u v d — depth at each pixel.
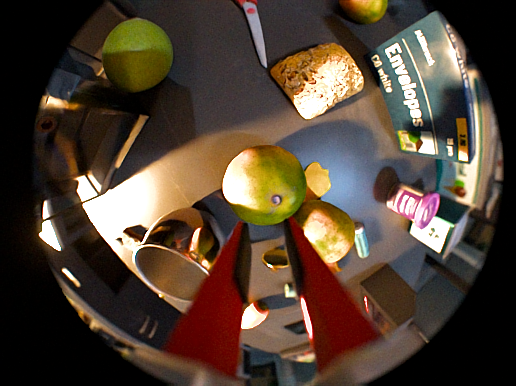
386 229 0.226
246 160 0.121
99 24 0.317
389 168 0.197
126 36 0.061
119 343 0.374
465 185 0.668
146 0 0.621
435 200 0.134
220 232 0.147
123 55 0.068
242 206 0.118
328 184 0.185
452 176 0.800
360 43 0.149
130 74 0.084
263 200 0.114
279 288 0.227
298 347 0.337
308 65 0.120
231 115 0.160
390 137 0.186
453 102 0.073
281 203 0.119
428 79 0.088
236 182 0.117
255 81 0.154
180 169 0.167
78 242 0.586
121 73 0.078
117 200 0.164
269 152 0.124
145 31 0.070
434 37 0.055
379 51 0.124
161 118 0.151
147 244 0.085
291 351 0.328
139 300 0.634
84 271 0.403
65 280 0.271
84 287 0.349
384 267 0.252
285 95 0.161
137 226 0.176
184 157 0.164
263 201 0.114
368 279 0.252
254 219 0.123
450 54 0.052
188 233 0.110
